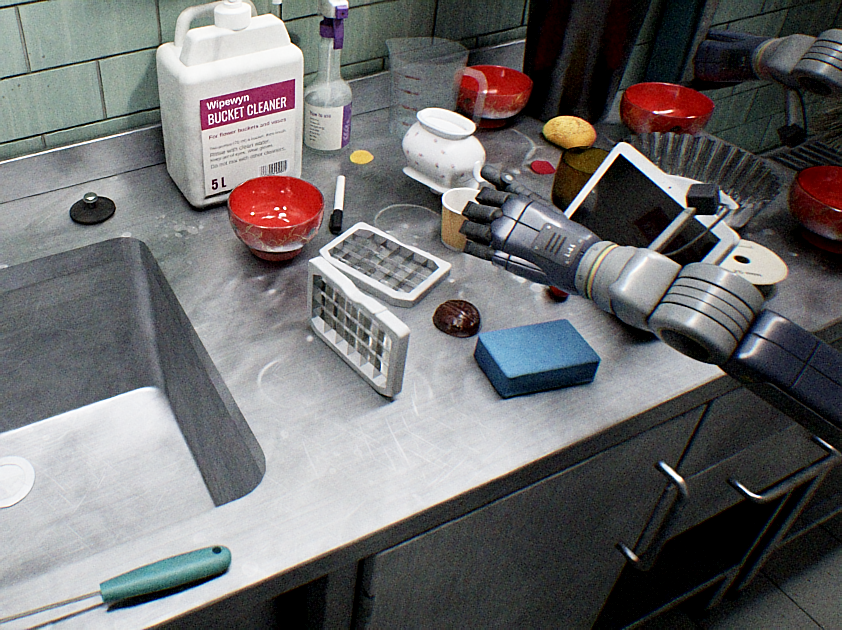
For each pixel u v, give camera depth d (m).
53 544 0.935
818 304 0.779
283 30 0.938
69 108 1.061
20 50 0.990
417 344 0.776
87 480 1.015
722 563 1.220
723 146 0.971
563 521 0.745
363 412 0.705
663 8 1.413
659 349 0.743
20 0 0.957
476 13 1.247
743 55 0.988
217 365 0.772
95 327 1.056
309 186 0.935
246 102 0.949
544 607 0.867
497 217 0.722
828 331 0.757
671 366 0.723
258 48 0.938
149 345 1.100
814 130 1.210
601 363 0.734
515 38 1.309
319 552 0.588
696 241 0.628
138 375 1.139
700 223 0.696
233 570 0.580
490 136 1.146
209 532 0.609
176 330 0.933
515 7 1.272
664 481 0.798
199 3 1.051
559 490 0.699
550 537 0.754
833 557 1.373
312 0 1.116
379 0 1.161
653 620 1.309
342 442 0.677
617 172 0.811
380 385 0.717
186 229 0.989
